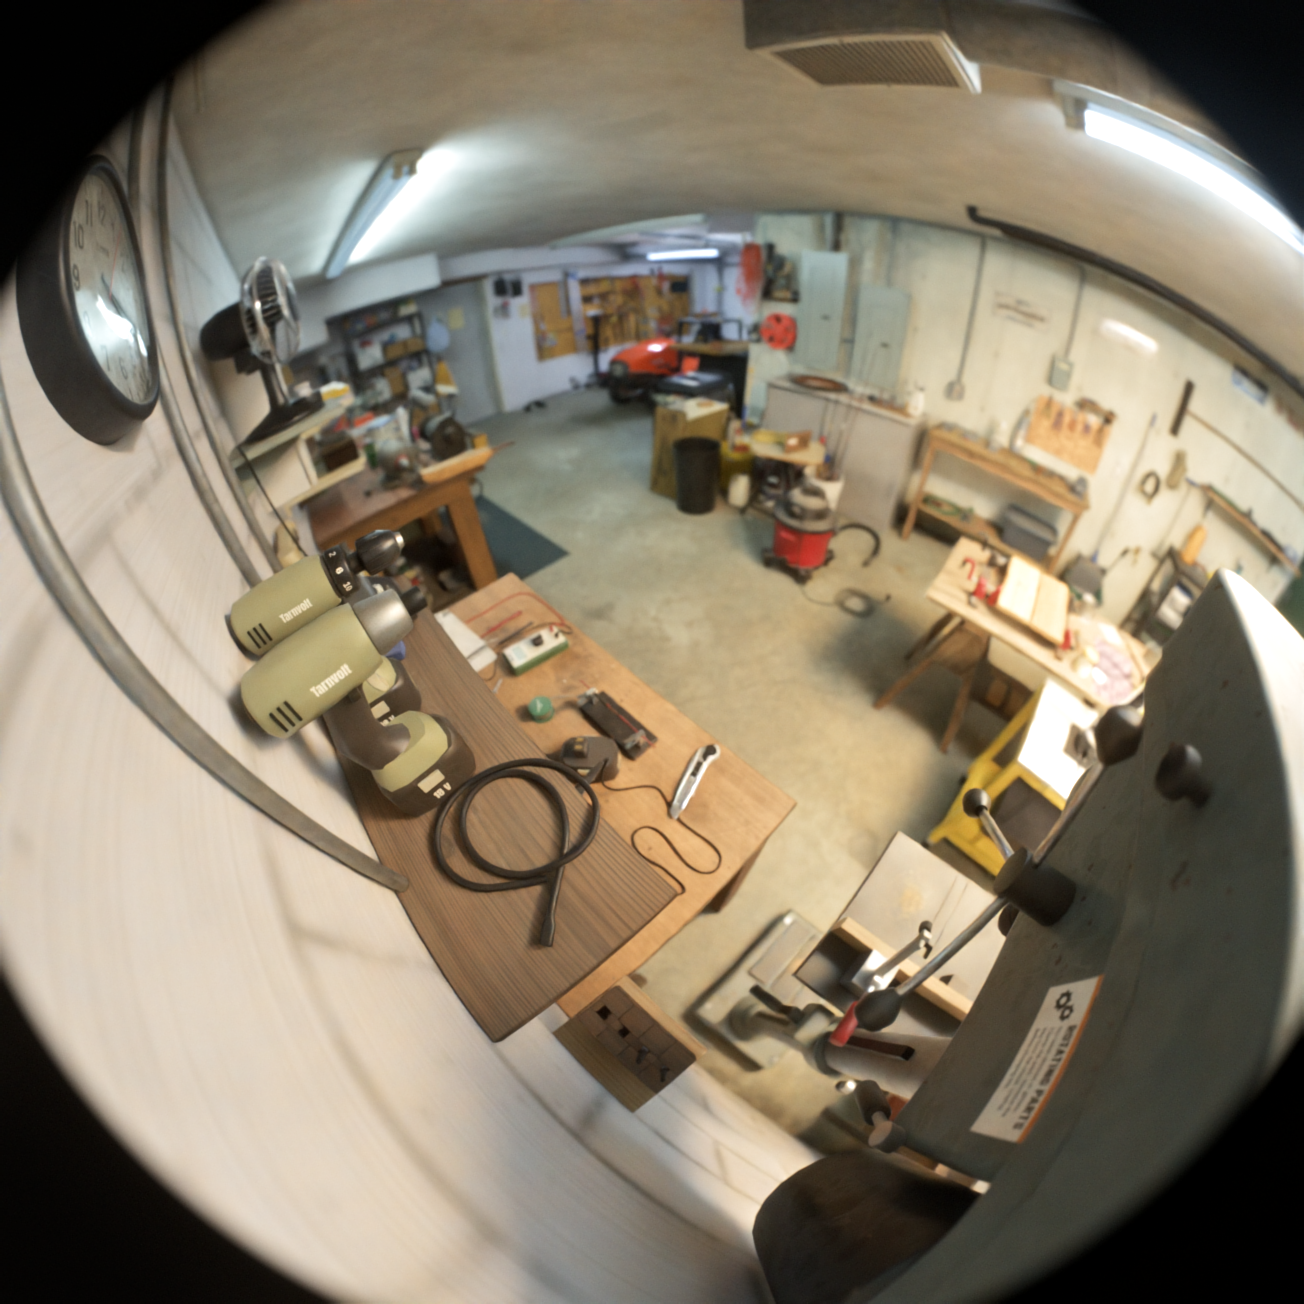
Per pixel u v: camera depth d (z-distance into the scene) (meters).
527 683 0.987
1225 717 0.095
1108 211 0.483
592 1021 0.381
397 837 0.395
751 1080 0.901
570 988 0.306
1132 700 0.809
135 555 0.157
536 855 0.394
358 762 0.345
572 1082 0.300
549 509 3.370
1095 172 0.327
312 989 0.134
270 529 0.712
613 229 3.292
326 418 0.563
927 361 2.393
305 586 0.341
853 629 2.332
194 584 0.255
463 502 1.968
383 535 0.397
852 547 2.918
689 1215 0.143
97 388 0.076
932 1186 0.079
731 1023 1.003
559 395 6.121
